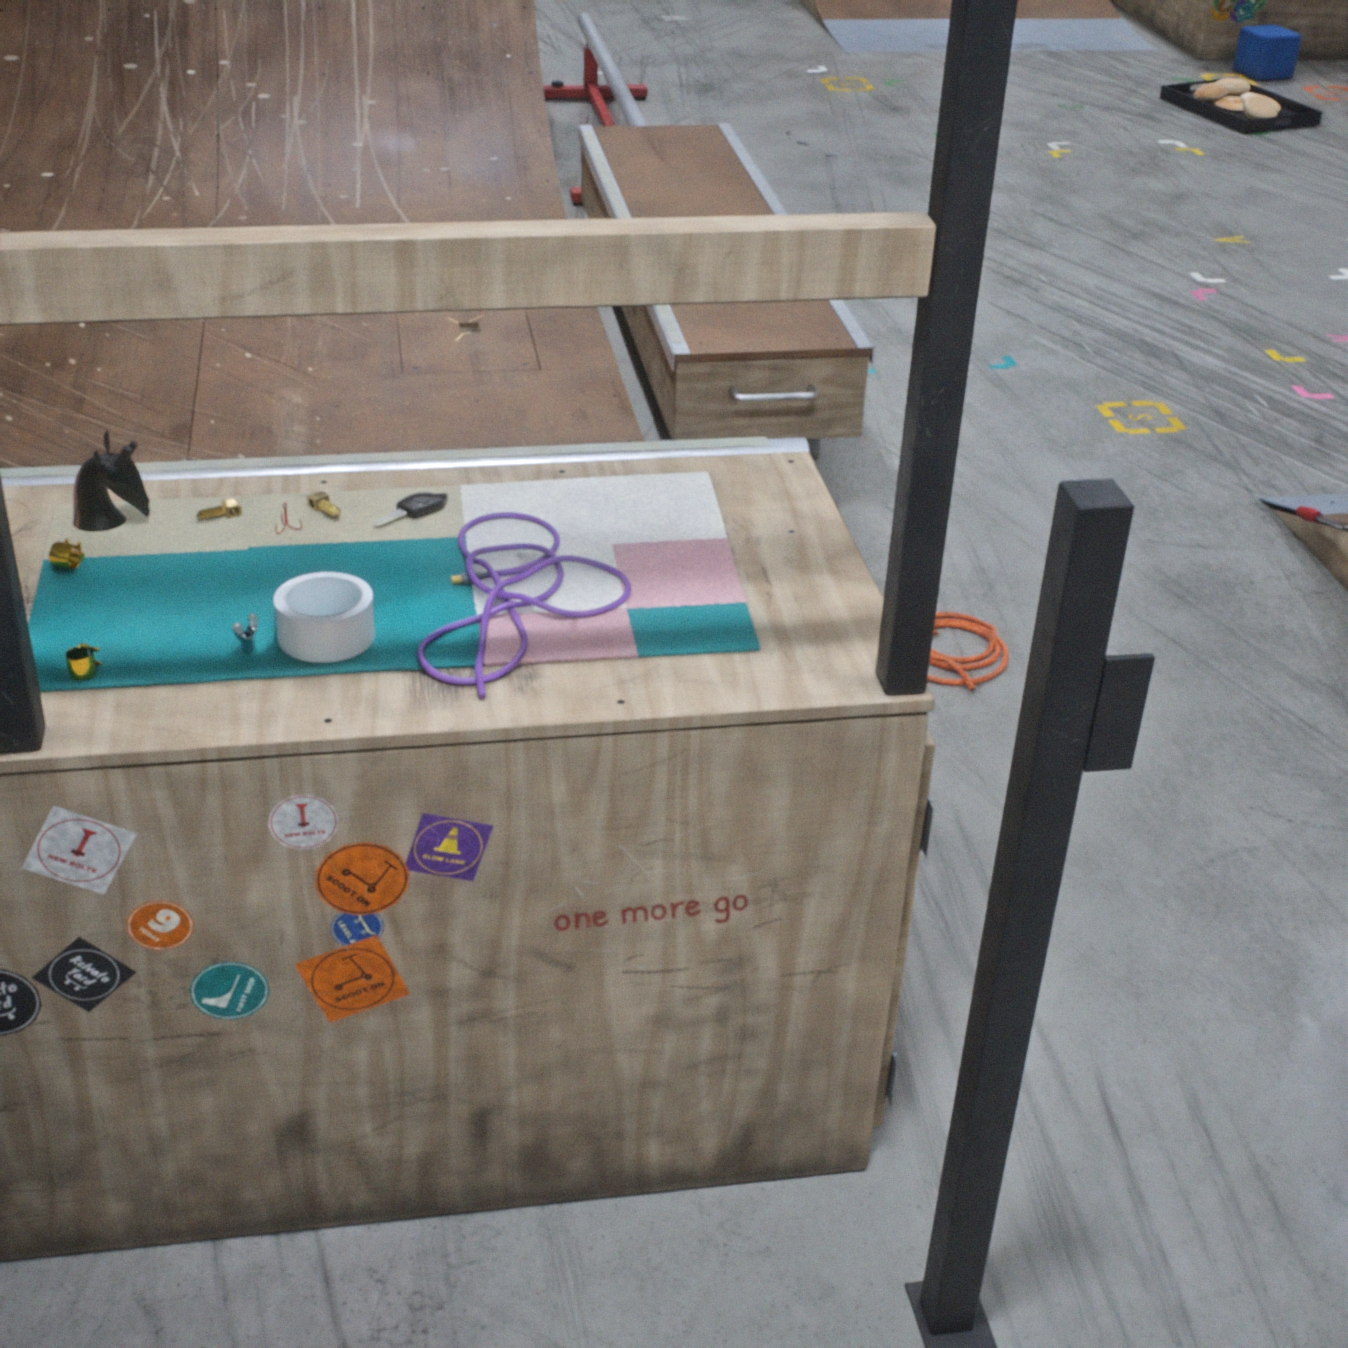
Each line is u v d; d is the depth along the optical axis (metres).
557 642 1.918
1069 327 4.548
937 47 6.800
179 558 2.037
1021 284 4.785
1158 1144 2.292
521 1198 2.163
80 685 1.819
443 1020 1.988
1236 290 4.805
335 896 1.870
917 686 1.858
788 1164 2.208
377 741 1.776
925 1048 2.420
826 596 2.025
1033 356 4.386
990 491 3.782
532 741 1.808
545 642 1.917
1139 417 4.113
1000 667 3.195
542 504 2.174
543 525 2.121
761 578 2.053
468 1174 2.126
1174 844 2.807
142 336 4.051
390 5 5.205
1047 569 1.545
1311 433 4.076
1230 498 3.795
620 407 3.827
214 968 1.896
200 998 1.914
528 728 1.797
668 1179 2.188
